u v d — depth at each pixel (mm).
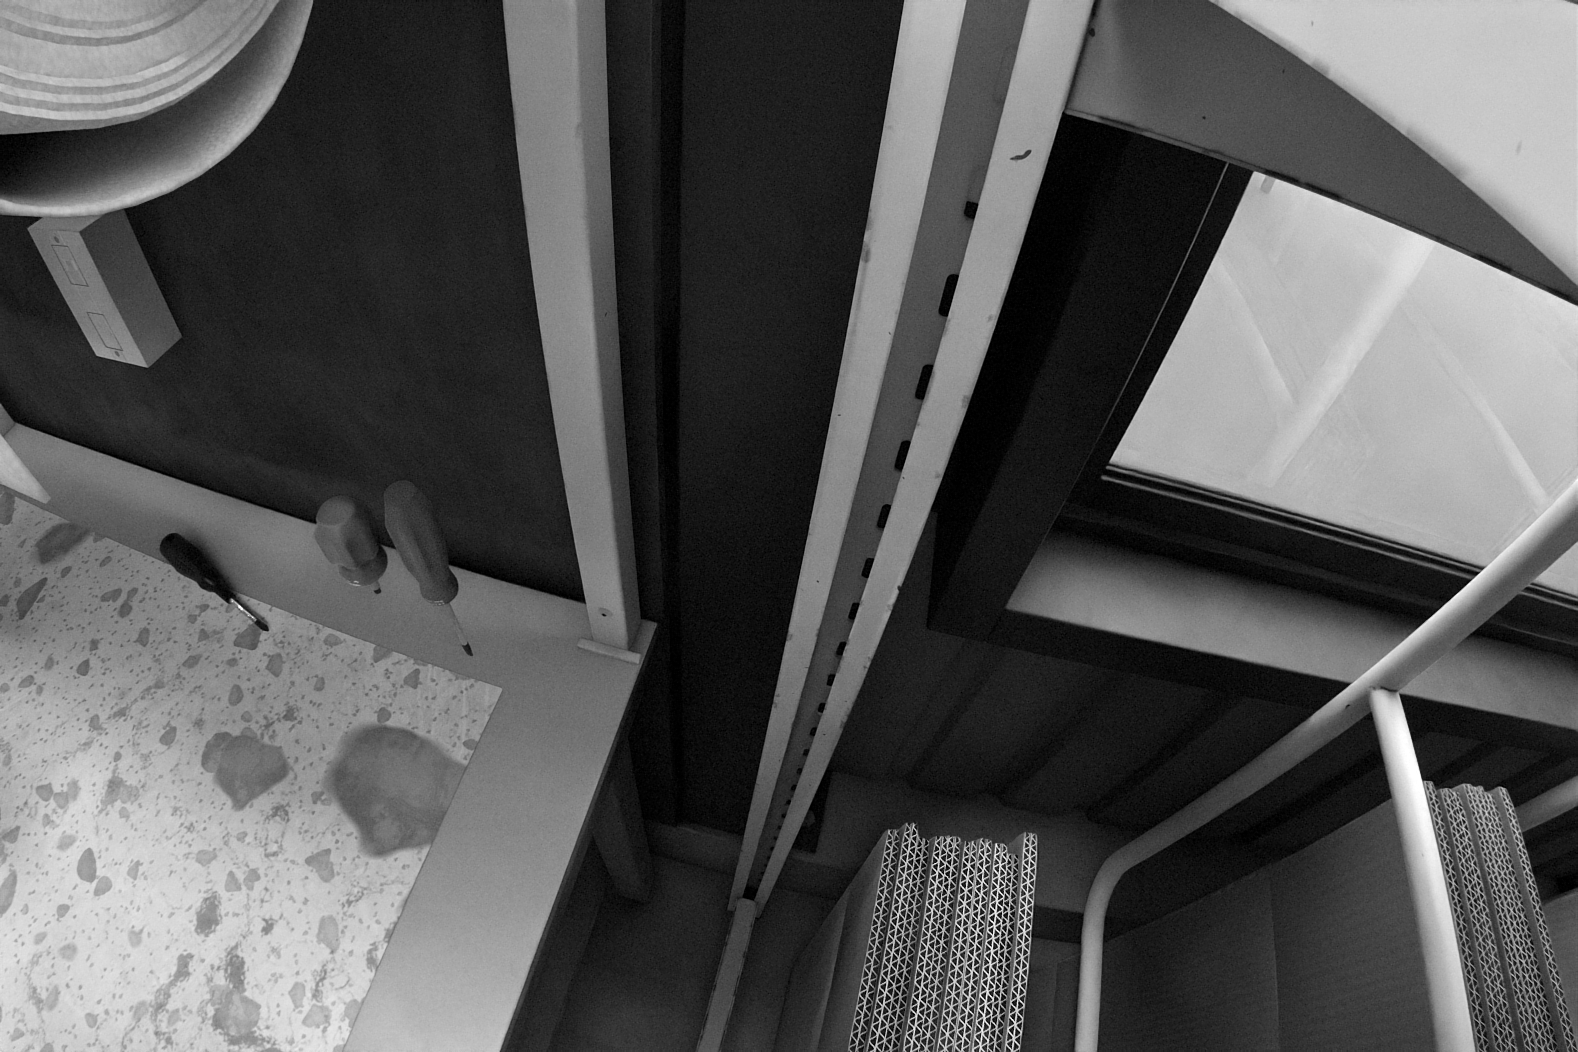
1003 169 220
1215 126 199
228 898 392
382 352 443
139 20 119
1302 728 452
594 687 529
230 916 384
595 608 515
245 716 481
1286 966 452
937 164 269
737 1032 993
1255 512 478
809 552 387
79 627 509
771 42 271
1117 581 497
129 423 608
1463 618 323
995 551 438
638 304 371
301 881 409
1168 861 996
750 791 866
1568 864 865
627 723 525
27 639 493
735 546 518
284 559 581
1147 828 1034
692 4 266
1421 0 50
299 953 378
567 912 949
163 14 125
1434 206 187
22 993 318
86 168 162
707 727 754
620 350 397
